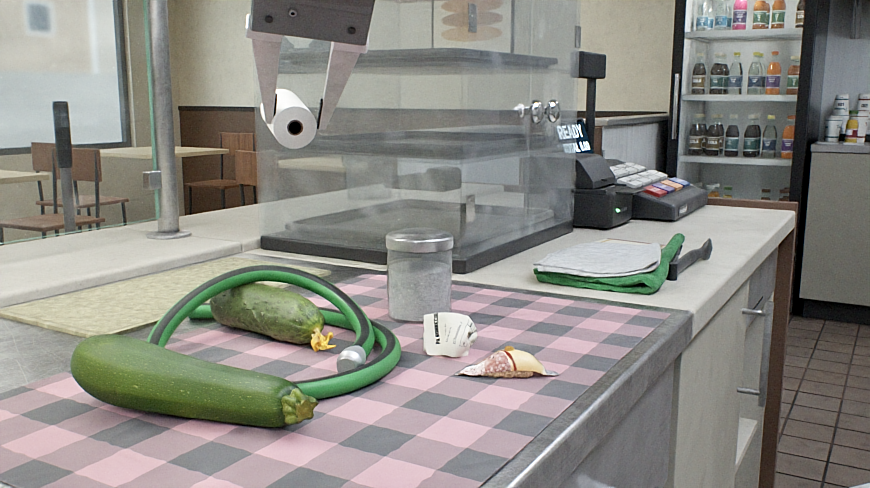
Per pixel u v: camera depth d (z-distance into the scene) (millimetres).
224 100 6871
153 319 835
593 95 1785
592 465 664
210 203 7124
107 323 820
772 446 1778
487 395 635
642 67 5079
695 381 993
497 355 673
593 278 987
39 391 641
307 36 641
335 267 1111
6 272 1004
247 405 556
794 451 2631
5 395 632
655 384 823
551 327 821
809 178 4081
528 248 1240
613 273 986
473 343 768
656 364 769
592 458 662
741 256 1195
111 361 579
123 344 589
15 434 560
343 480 493
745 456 1792
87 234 1279
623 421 732
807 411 2966
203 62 6923
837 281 4069
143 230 1328
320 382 619
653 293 969
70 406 610
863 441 2709
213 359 719
